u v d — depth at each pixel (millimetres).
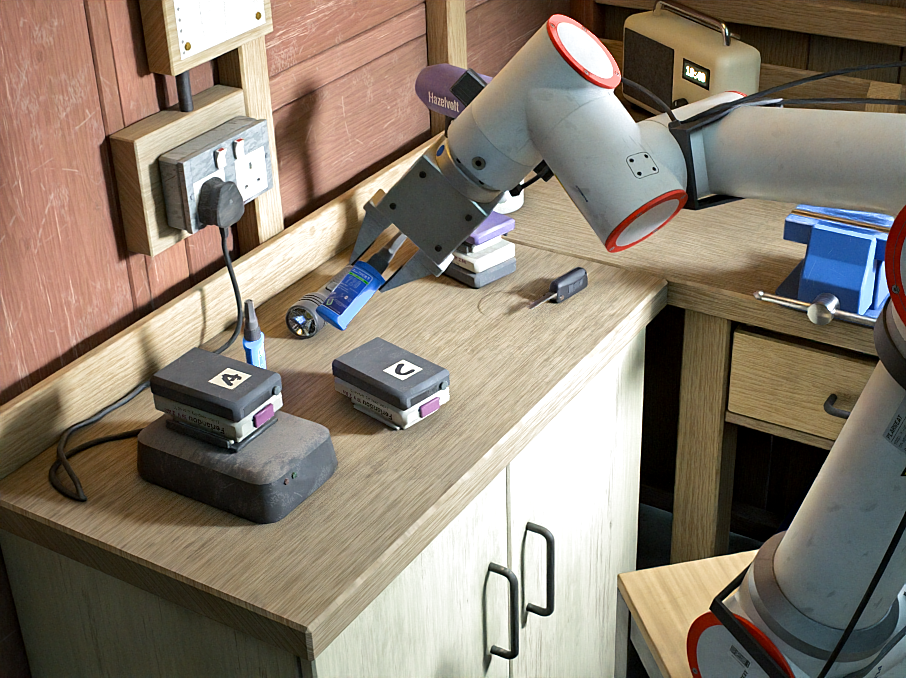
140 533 1373
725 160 1160
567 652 1837
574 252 1870
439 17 2023
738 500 2762
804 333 1731
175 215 1589
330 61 1866
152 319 1601
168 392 1402
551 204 2004
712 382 1866
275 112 1795
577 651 1868
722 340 1829
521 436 1529
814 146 1088
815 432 1814
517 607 1569
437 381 1507
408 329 1705
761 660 1073
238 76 1663
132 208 1581
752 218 1944
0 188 1440
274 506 1372
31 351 1532
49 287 1532
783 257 1840
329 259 1875
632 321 1726
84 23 1484
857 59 2247
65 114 1492
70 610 1469
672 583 1445
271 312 1753
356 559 1329
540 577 1697
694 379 1879
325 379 1611
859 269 1607
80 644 1489
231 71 1665
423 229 1272
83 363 1521
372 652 1377
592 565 1839
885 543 973
